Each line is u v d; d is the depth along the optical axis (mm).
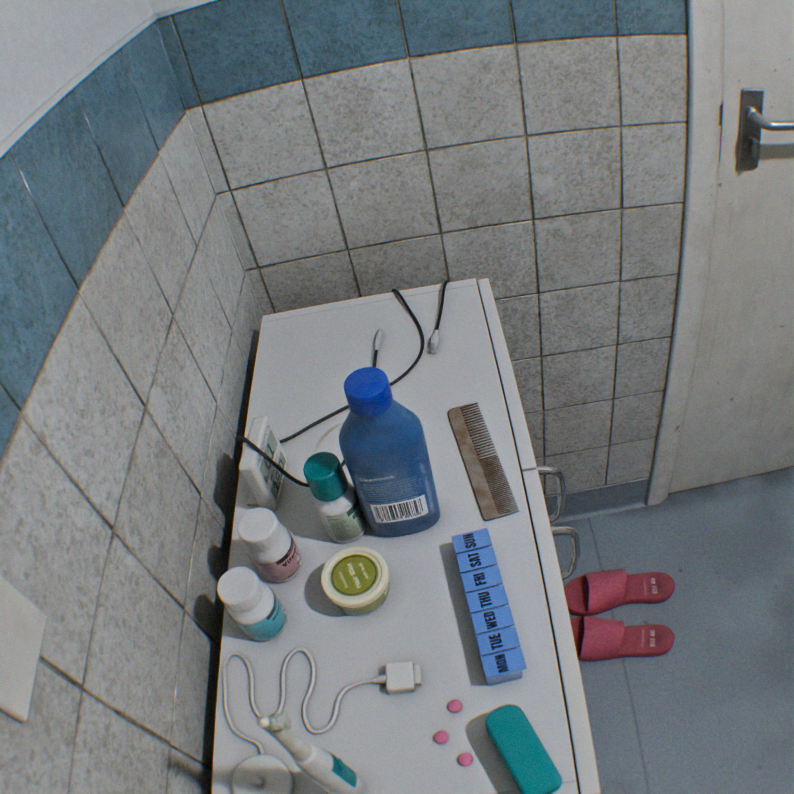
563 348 1245
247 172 957
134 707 502
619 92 879
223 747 573
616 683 1321
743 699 1213
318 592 686
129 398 618
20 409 435
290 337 997
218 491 817
